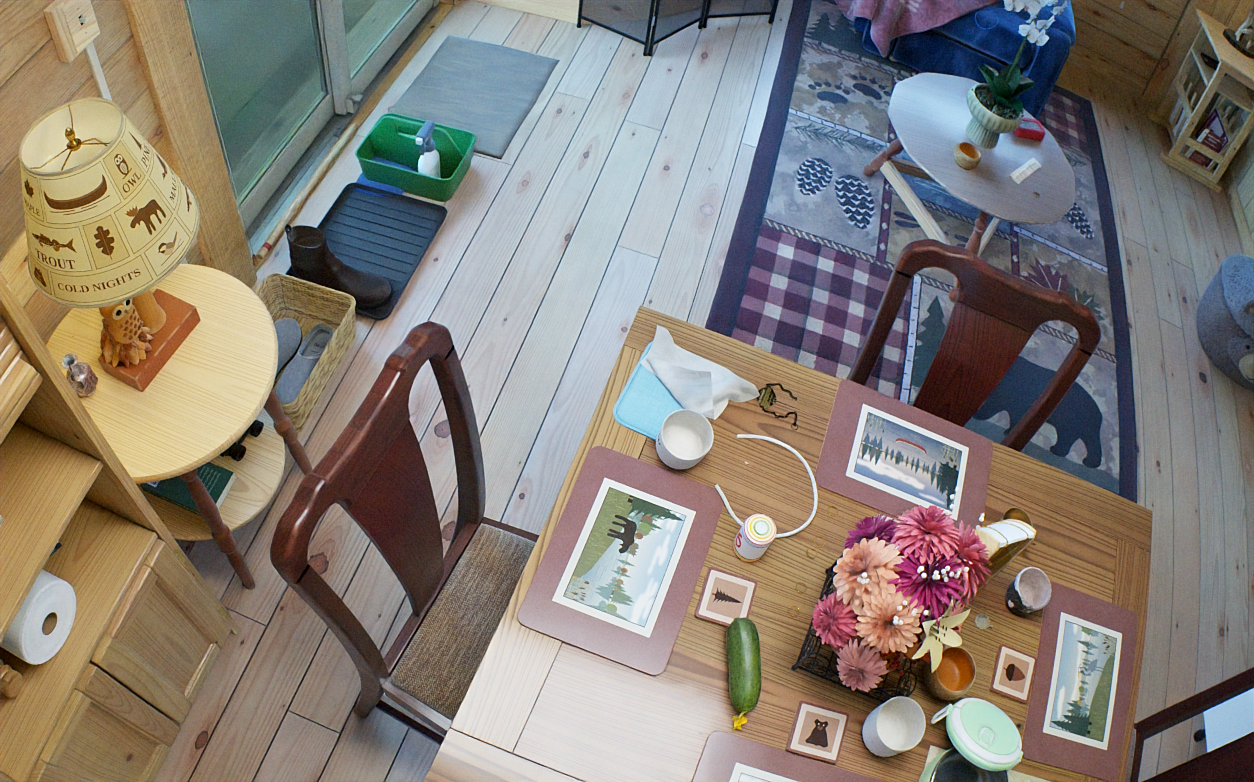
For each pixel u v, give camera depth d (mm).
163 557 1568
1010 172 2323
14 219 1574
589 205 2776
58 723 1372
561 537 1372
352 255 2664
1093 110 3199
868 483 1409
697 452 1436
